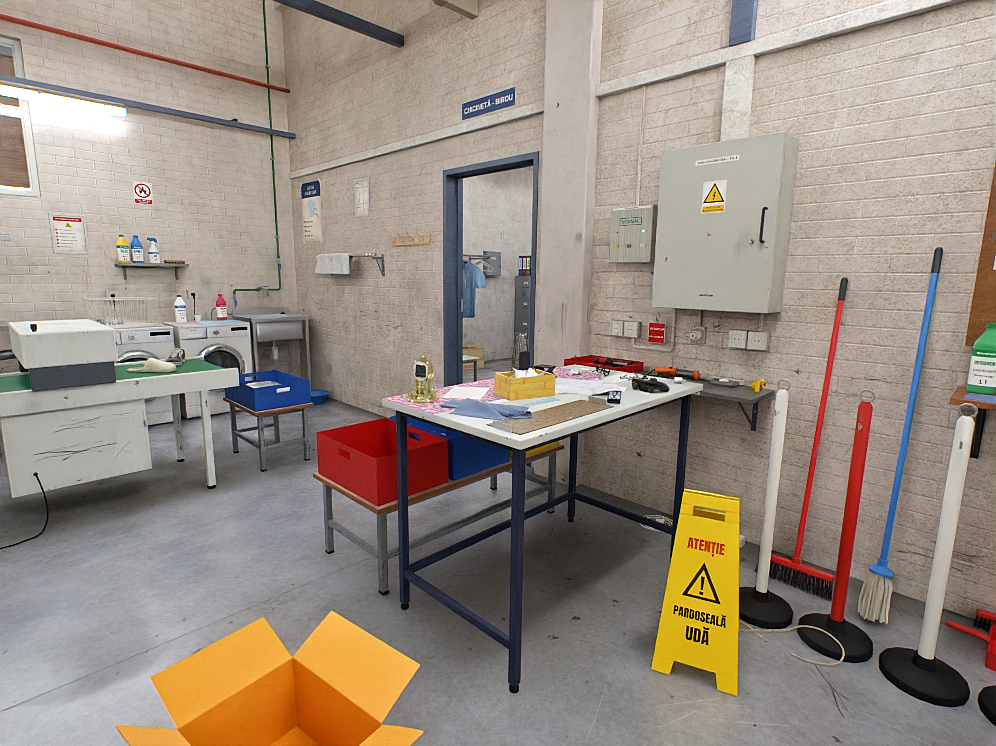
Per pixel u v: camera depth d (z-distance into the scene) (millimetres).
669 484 2972
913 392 2039
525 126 3403
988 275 1945
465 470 2445
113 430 2885
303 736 1521
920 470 2165
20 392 2574
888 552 2276
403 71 4203
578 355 3204
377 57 4421
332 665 1461
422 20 3978
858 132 2183
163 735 1216
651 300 2921
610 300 3105
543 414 1772
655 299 2699
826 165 2274
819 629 1948
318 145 5264
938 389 2096
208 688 1373
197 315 5004
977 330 1983
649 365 2975
